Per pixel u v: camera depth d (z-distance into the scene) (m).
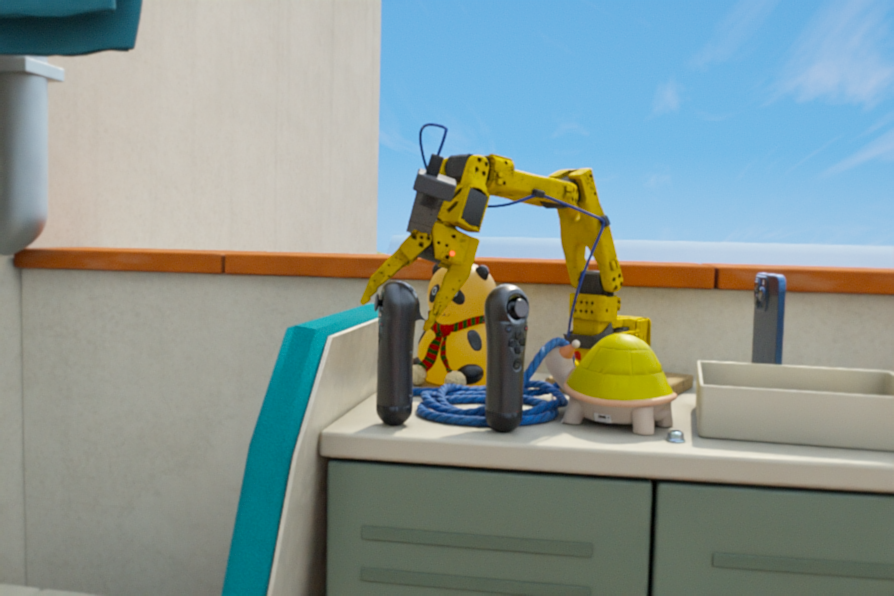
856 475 0.709
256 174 2.234
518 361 0.786
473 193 0.807
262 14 2.234
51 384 1.311
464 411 0.837
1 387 1.274
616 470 0.742
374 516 0.787
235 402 1.262
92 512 1.313
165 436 1.285
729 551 0.735
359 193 3.240
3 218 1.209
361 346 0.899
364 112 3.271
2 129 1.202
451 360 1.017
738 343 1.138
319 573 0.873
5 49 0.884
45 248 1.297
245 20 2.127
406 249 0.805
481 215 0.815
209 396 1.269
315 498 0.814
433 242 0.808
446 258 0.815
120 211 1.589
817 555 0.723
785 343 1.128
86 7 0.833
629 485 0.746
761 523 0.729
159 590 1.302
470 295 1.020
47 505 1.326
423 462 0.772
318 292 1.231
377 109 3.467
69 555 1.325
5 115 1.199
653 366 0.810
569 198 0.894
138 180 1.649
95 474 1.308
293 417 0.749
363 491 0.787
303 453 0.752
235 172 2.101
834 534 0.720
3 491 1.284
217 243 2.013
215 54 1.965
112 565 1.313
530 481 0.761
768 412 0.771
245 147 2.157
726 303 1.137
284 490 0.736
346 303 1.225
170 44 1.753
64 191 1.415
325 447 0.785
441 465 0.785
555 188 0.883
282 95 2.401
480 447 0.761
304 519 0.787
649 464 0.737
